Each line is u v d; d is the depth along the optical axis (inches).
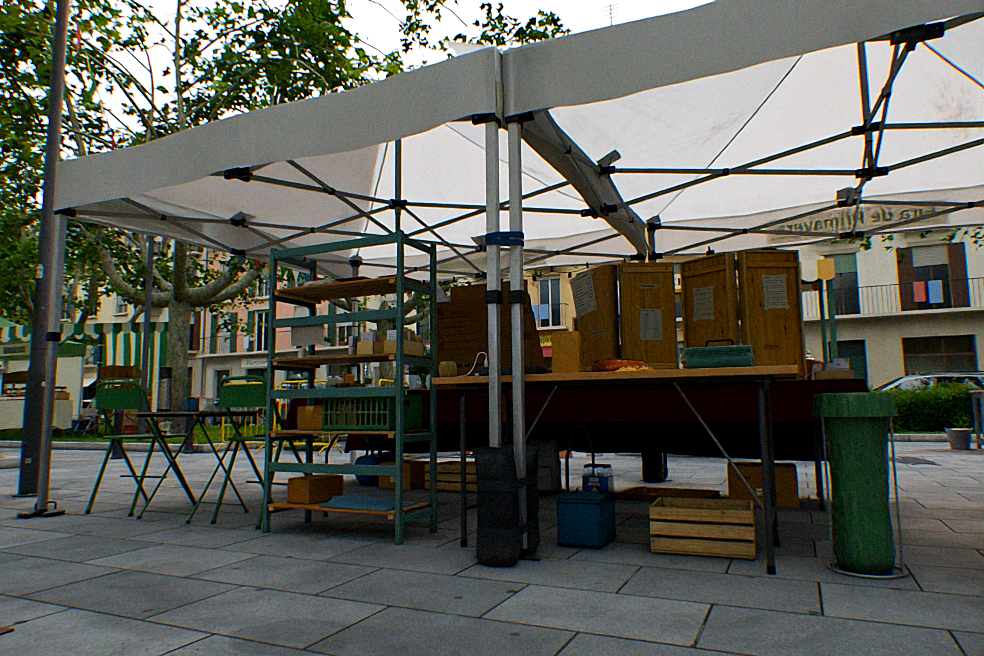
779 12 93.78
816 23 91.63
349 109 123.79
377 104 120.79
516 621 72.84
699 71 97.42
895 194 190.88
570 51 107.67
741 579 89.40
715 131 172.69
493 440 104.84
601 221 221.99
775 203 201.54
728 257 161.79
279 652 64.33
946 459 275.90
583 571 94.72
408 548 111.64
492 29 581.88
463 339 185.62
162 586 89.17
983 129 165.83
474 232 239.53
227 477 141.62
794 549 107.55
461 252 249.36
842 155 180.49
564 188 203.30
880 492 91.26
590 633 68.89
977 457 284.64
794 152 147.66
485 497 99.12
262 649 65.19
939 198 186.10
